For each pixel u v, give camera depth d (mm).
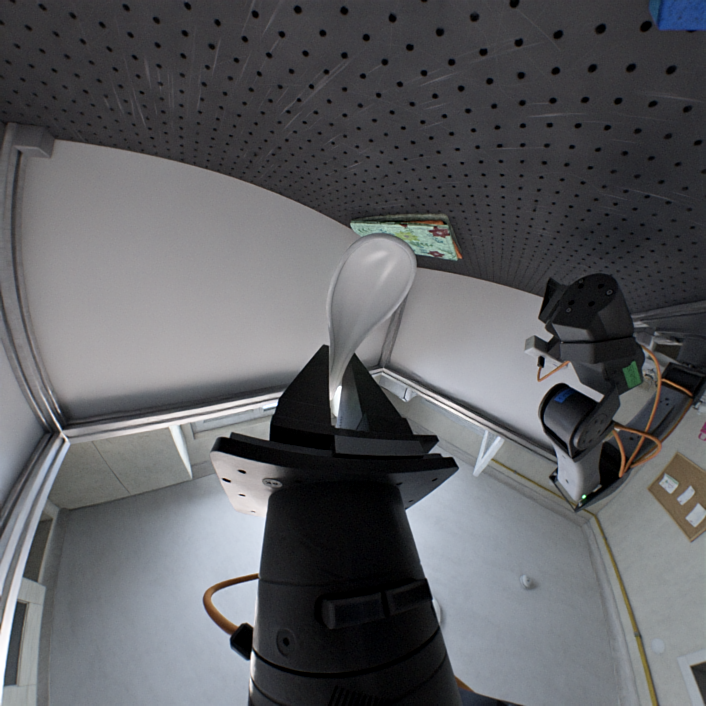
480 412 650
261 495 58
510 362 559
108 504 412
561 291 152
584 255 155
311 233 433
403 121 104
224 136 125
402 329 890
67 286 95
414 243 433
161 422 280
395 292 108
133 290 197
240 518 834
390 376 916
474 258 439
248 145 153
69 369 123
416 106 81
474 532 941
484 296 607
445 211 269
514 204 163
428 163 161
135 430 230
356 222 419
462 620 351
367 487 54
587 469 97
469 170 145
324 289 546
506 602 372
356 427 93
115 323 185
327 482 53
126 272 175
